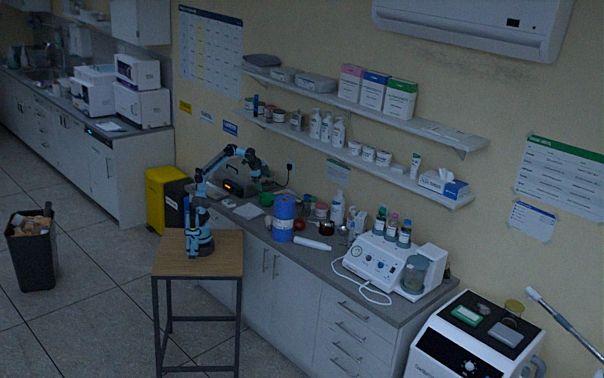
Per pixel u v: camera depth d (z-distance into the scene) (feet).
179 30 13.504
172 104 14.678
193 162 14.719
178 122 14.749
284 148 11.688
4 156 18.860
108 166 14.343
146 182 14.641
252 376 10.335
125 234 14.754
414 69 8.726
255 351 10.982
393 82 8.547
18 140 20.377
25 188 16.734
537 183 7.709
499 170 8.094
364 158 9.412
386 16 8.175
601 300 7.480
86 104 14.669
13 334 10.755
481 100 8.010
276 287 10.154
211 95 13.222
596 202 7.179
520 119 7.648
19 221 11.767
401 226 9.813
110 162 14.172
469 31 7.249
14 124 19.893
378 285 8.509
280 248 9.508
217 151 13.687
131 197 14.756
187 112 14.243
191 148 14.601
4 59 19.918
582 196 7.293
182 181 14.109
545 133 7.440
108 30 15.980
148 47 14.880
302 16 10.254
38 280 11.913
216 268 9.012
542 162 7.576
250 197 11.254
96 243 14.185
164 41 13.721
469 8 7.086
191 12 12.914
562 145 7.310
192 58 13.406
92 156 15.002
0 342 10.516
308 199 10.500
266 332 11.243
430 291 8.663
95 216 15.522
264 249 9.871
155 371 10.210
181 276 8.806
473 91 8.066
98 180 15.144
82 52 17.386
